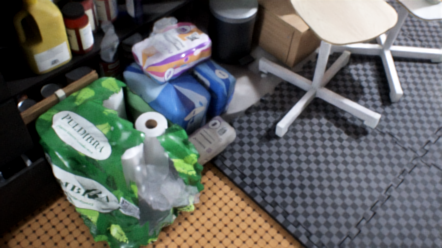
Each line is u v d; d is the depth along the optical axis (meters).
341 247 1.468
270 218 1.532
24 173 1.283
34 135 1.469
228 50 1.922
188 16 1.819
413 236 1.508
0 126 1.168
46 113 1.380
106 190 1.380
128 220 1.370
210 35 1.928
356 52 2.023
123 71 1.813
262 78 1.948
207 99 1.611
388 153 1.715
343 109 1.794
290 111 1.737
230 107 1.833
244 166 1.633
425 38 2.154
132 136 1.312
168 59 1.551
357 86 1.924
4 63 1.468
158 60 1.544
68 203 1.514
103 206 1.384
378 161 1.688
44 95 1.582
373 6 1.510
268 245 1.472
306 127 1.765
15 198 1.322
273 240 1.484
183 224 1.496
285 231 1.506
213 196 1.569
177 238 1.465
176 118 1.537
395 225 1.528
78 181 1.338
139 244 1.356
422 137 1.775
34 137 1.478
